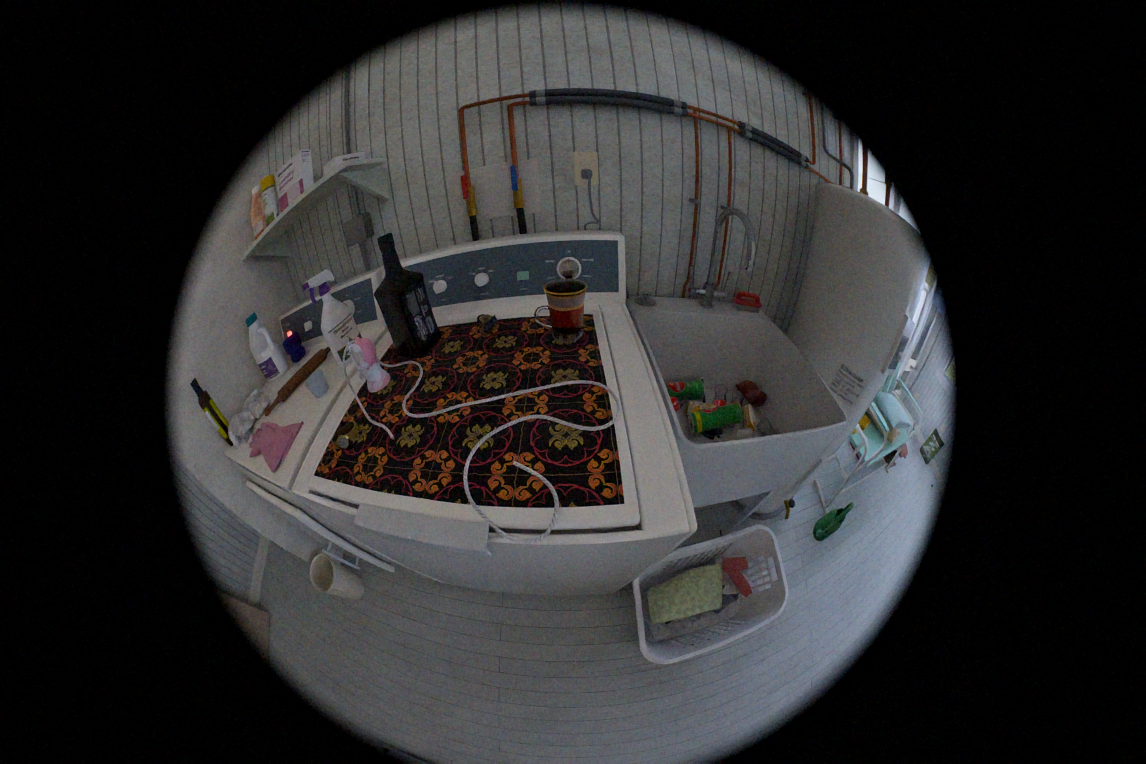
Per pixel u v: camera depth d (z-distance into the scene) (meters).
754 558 0.785
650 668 0.621
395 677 0.516
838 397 0.518
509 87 0.350
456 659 0.669
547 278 0.637
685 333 0.795
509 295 0.659
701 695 0.445
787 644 0.471
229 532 0.464
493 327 0.582
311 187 0.298
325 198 0.453
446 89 0.317
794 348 0.625
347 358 0.560
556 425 0.376
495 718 0.448
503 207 0.649
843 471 0.851
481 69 0.278
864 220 0.199
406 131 0.406
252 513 0.435
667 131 0.443
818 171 0.337
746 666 0.483
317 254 0.645
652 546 0.299
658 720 0.394
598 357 0.480
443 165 0.531
